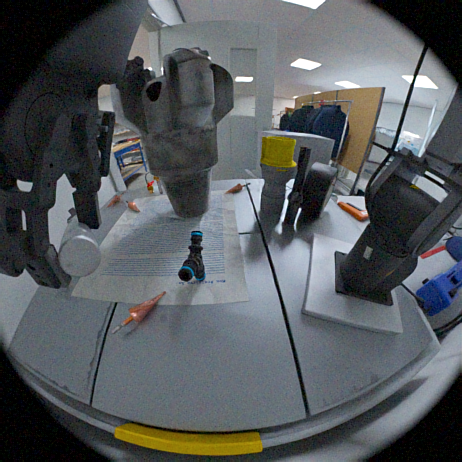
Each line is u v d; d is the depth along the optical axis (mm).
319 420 79
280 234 286
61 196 286
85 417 54
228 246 261
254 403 96
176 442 54
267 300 186
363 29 640
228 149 1407
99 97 2914
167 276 211
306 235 283
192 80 128
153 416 77
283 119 4651
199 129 200
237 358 132
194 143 209
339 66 1892
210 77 137
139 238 274
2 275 103
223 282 207
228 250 254
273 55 825
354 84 2610
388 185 114
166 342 141
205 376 116
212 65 167
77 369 89
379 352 114
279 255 246
